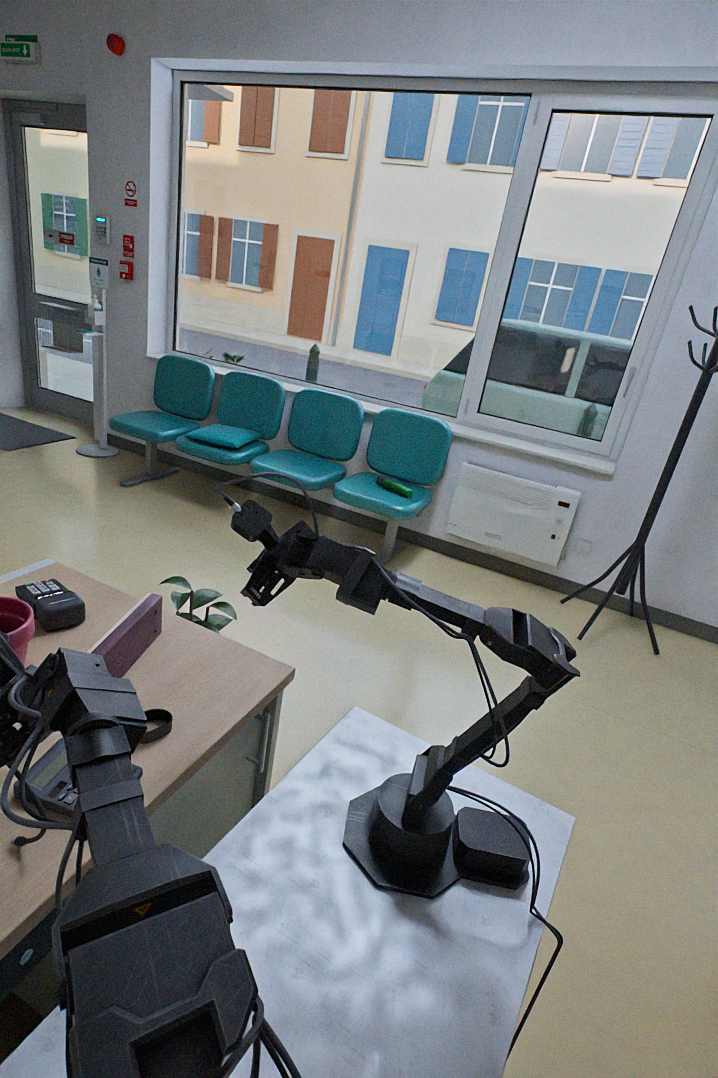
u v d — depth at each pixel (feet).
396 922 2.770
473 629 2.554
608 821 6.280
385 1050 2.303
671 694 8.676
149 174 12.429
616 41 8.464
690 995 4.762
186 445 11.715
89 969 1.097
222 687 3.593
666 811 6.537
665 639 10.209
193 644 3.946
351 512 12.796
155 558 10.124
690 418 8.660
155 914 1.278
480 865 3.041
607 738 7.536
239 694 3.558
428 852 2.966
